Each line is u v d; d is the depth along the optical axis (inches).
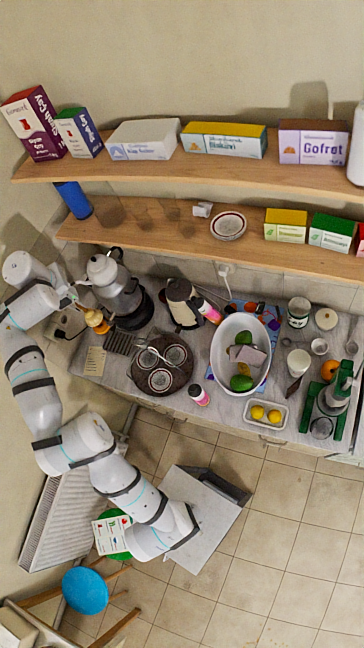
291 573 61.41
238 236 36.43
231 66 23.92
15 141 37.27
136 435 85.54
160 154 28.25
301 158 24.61
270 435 46.84
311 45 20.05
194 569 40.50
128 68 26.42
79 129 28.33
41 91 27.60
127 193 44.38
